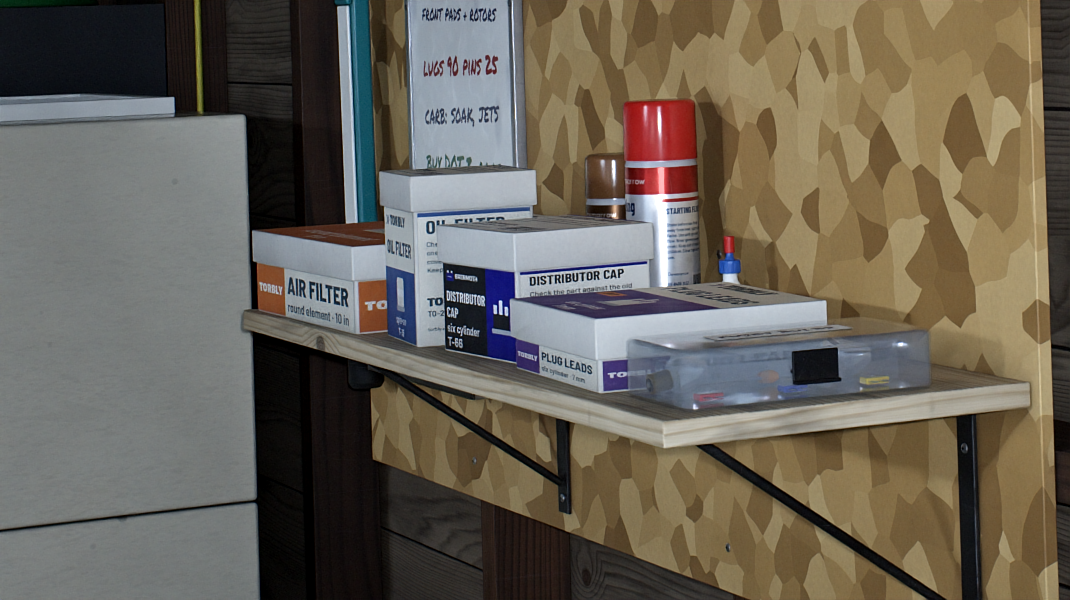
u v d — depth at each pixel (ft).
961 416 7.084
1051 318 7.344
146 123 10.959
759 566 8.124
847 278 7.618
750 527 8.167
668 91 8.575
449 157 10.125
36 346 10.750
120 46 13.458
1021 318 6.856
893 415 6.639
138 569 10.919
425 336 7.944
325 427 11.824
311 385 11.799
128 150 10.925
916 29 7.261
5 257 10.701
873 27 7.457
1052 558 6.801
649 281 7.696
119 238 10.903
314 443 11.801
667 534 8.664
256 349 13.411
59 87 13.321
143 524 10.930
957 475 7.140
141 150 10.948
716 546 8.367
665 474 8.666
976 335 7.042
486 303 7.624
